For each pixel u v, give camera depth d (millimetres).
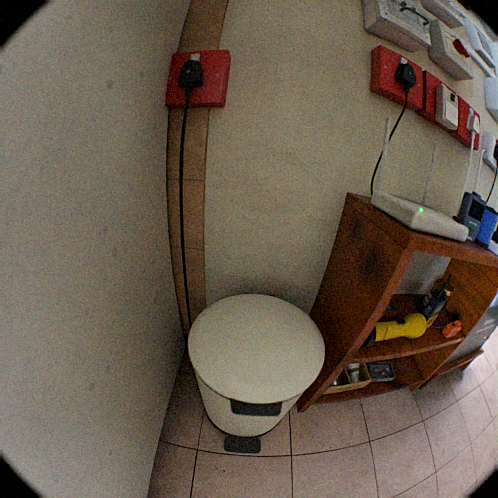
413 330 351
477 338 393
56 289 135
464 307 382
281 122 349
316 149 372
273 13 214
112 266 240
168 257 455
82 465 77
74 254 163
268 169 397
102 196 200
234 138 368
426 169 361
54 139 101
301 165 390
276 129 357
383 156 280
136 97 203
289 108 334
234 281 533
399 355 346
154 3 103
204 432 411
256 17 222
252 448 356
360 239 339
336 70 281
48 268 124
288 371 270
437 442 262
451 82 216
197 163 390
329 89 305
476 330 360
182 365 607
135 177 268
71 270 159
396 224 237
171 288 490
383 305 263
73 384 134
